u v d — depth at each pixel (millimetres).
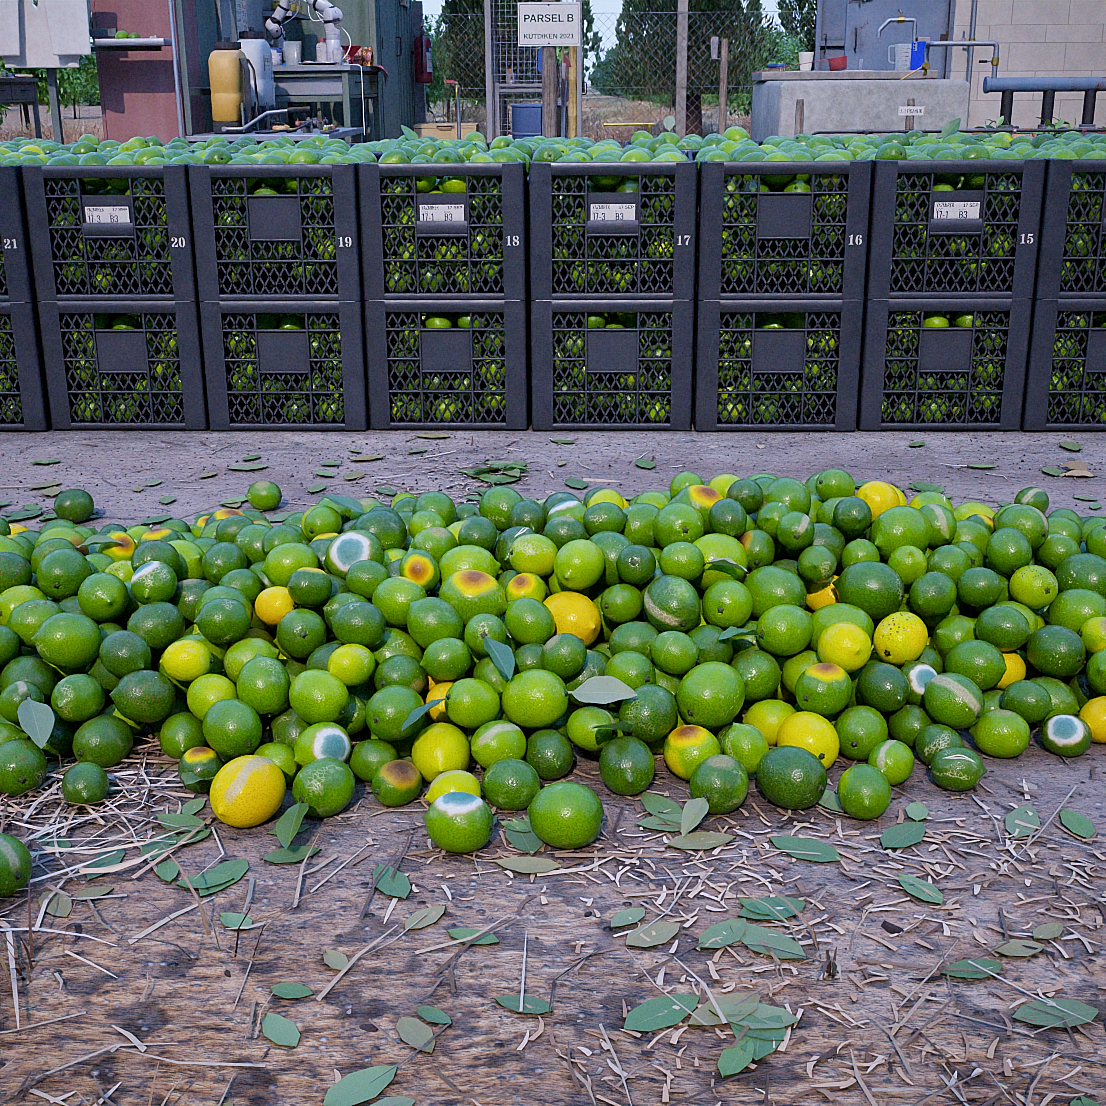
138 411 3300
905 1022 1215
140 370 3267
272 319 3282
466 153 3482
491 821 1481
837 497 1989
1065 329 3157
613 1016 1226
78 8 7426
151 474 2945
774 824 1540
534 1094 1131
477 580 1775
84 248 3181
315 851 1485
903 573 1853
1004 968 1288
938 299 3151
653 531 1910
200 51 8281
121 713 1677
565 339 3211
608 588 1888
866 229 3102
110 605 1815
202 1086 1142
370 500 2138
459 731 1631
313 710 1628
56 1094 1134
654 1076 1152
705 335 3183
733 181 3085
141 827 1540
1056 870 1448
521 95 15611
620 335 3202
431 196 3130
